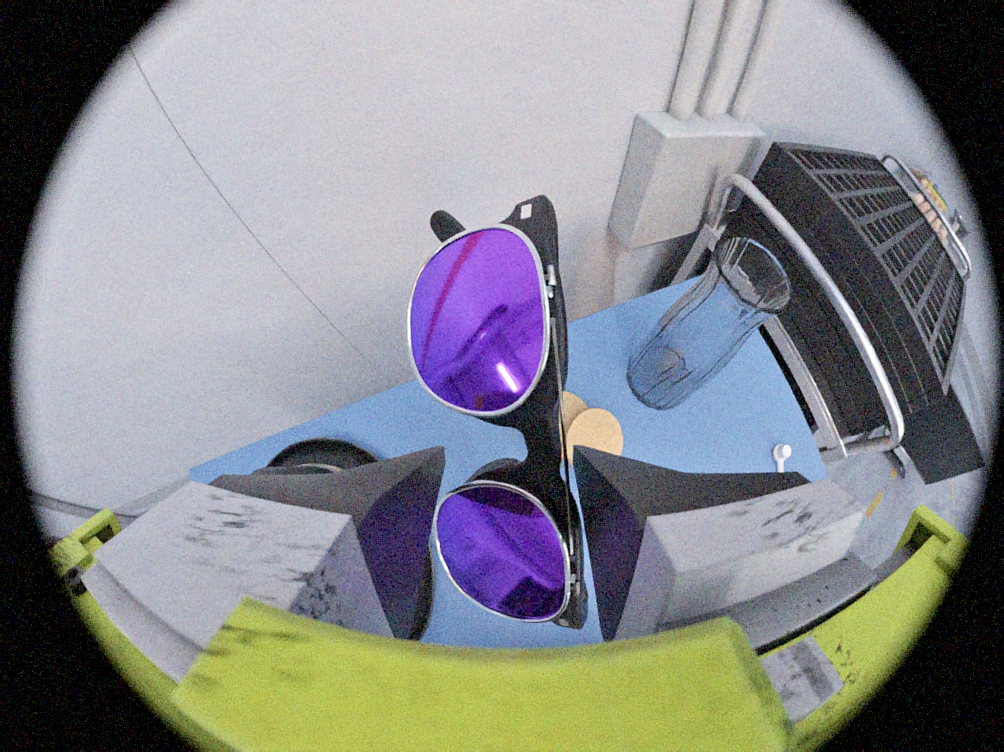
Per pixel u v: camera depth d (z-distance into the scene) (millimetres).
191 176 238
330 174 349
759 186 455
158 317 357
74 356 257
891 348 292
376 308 624
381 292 591
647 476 61
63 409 289
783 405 346
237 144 246
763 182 443
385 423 363
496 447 349
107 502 704
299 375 699
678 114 399
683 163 448
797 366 488
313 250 440
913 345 245
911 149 635
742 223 541
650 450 339
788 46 277
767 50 271
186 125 184
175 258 307
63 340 219
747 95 371
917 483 905
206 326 439
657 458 335
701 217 613
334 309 573
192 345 451
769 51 271
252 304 462
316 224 404
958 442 544
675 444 340
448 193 459
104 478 573
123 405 433
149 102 127
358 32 206
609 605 51
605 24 268
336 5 167
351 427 362
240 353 540
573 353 386
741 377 365
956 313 253
